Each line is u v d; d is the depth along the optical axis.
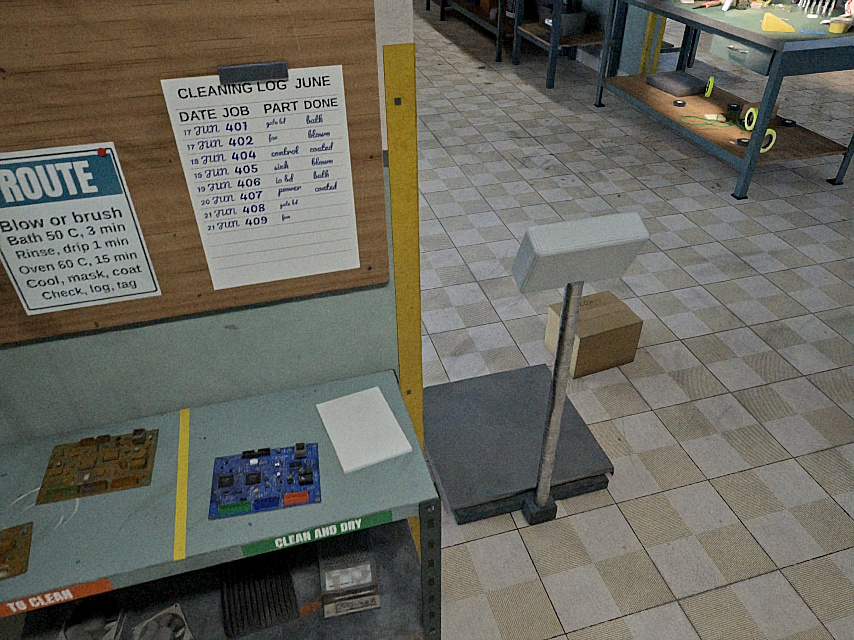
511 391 2.076
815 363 2.306
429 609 1.033
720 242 3.014
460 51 5.877
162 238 0.835
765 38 2.961
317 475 0.900
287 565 1.156
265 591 1.081
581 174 3.651
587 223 1.212
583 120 4.371
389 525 1.231
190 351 0.967
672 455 1.963
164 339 0.943
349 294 0.987
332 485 0.888
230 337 0.973
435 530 0.909
